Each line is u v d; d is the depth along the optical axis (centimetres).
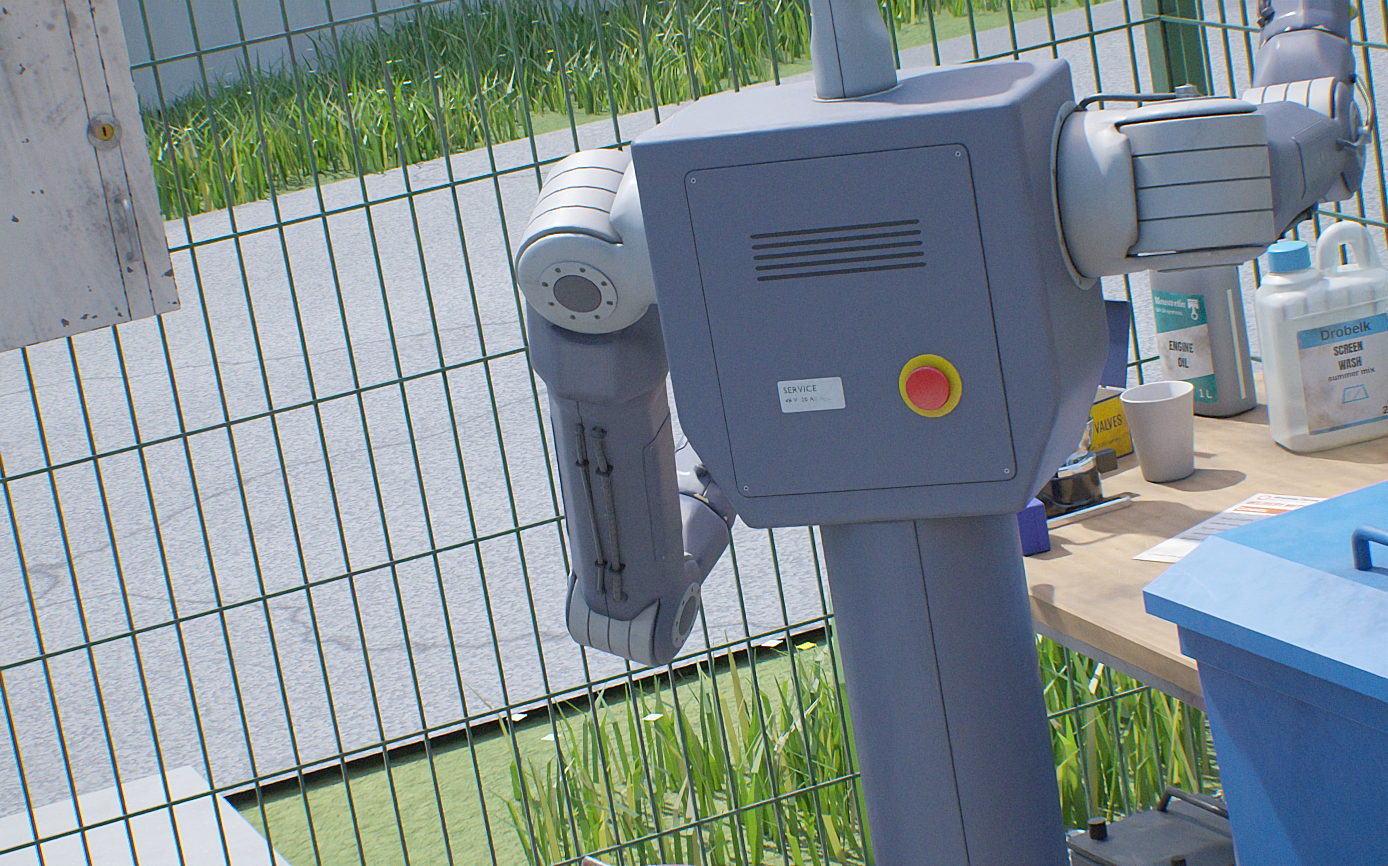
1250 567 299.6
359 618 411.9
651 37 1253.2
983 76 273.3
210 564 404.5
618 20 1314.6
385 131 1154.0
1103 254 269.8
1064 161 268.9
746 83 1198.3
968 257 266.0
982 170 263.9
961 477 271.2
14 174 374.7
